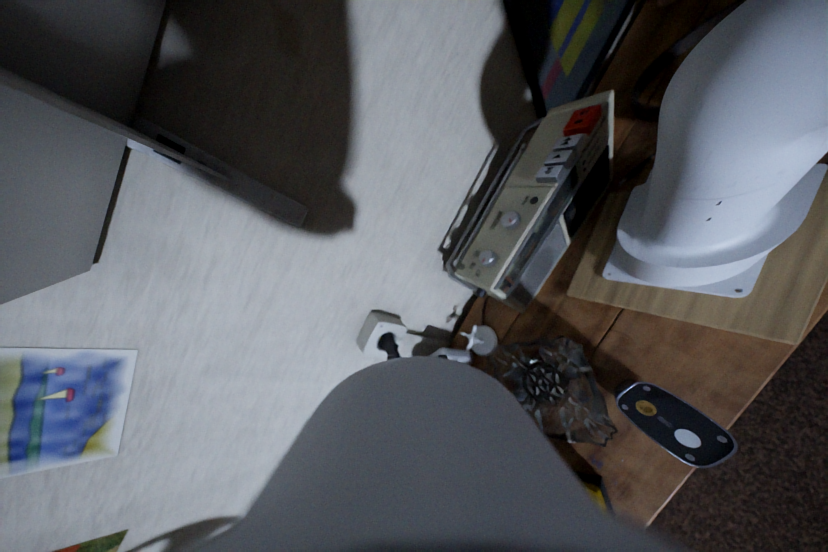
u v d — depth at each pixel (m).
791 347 0.202
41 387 0.170
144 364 0.202
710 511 0.550
